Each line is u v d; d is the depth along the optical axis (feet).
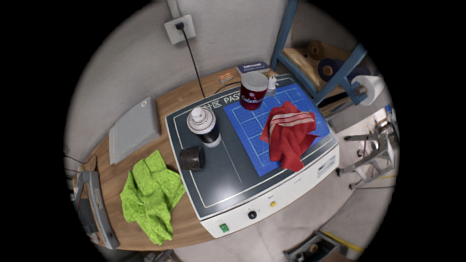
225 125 0.959
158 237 0.851
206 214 0.786
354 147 3.810
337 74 0.717
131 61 0.720
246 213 0.843
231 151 0.903
